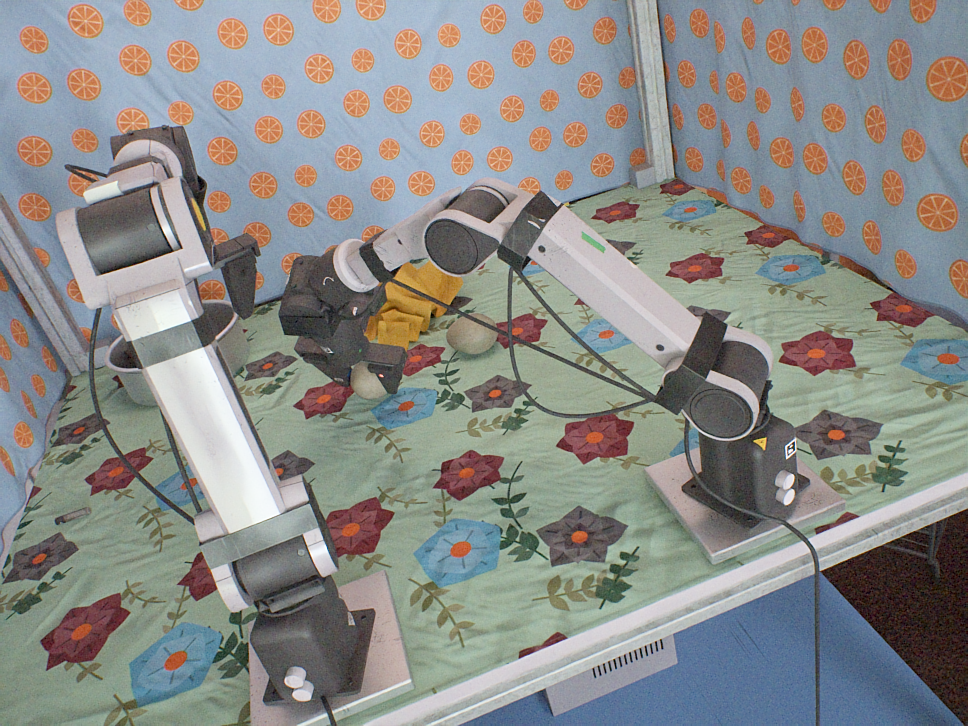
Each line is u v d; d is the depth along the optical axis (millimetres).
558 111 1482
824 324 1017
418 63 1360
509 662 687
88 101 1240
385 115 1395
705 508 771
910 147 931
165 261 567
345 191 1436
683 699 1354
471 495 885
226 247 909
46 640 838
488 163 1488
